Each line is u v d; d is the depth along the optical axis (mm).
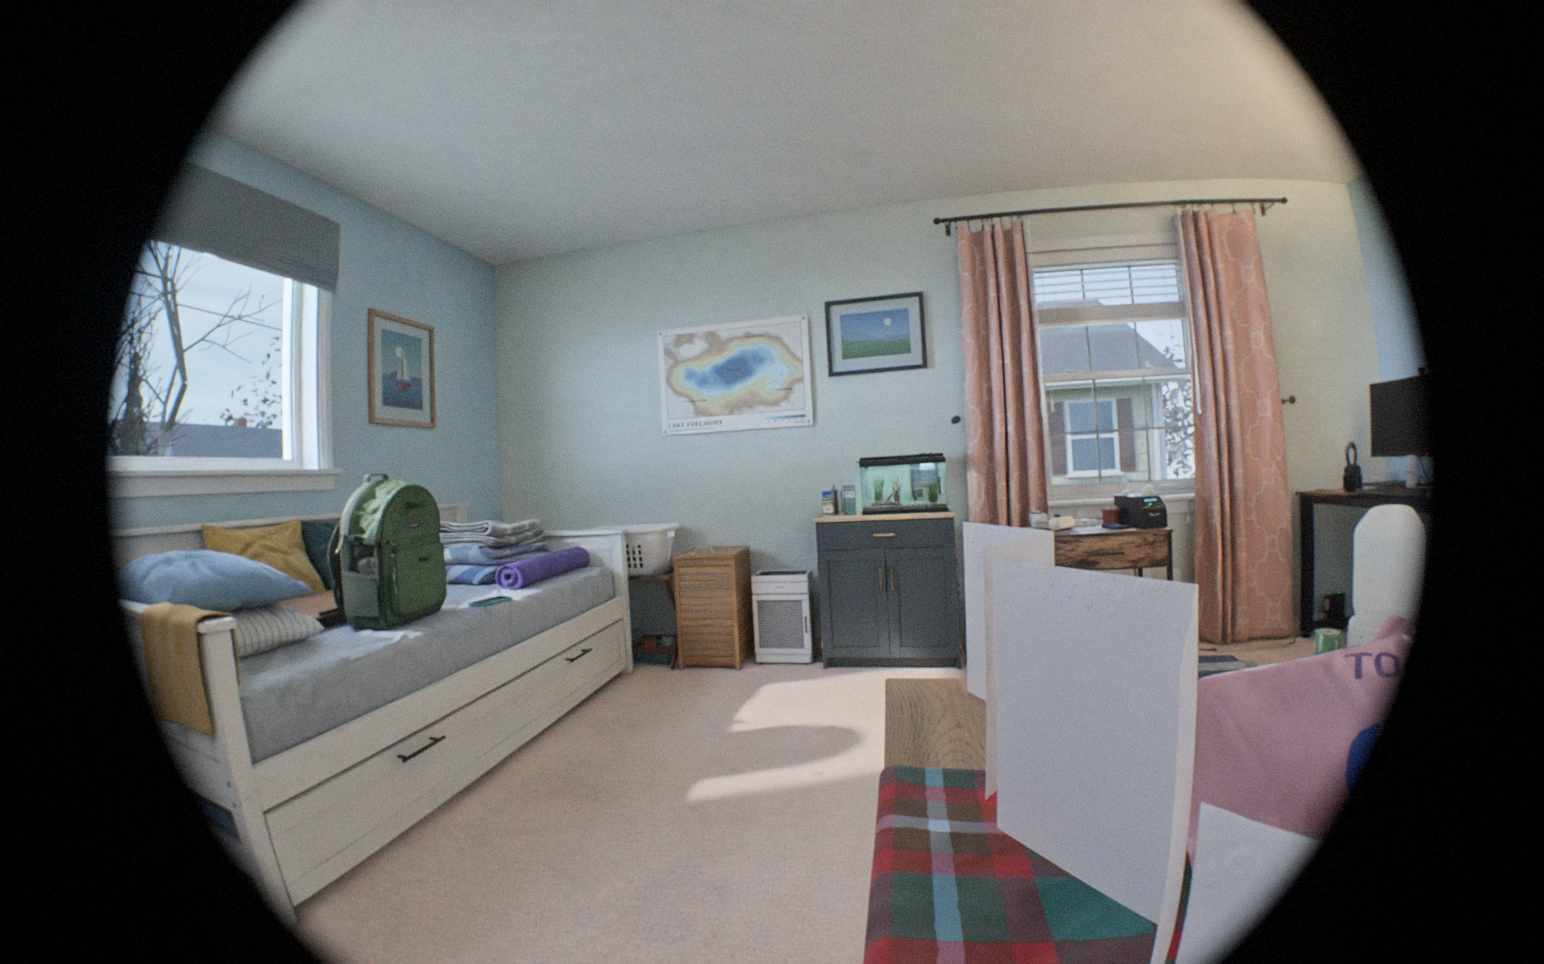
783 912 1222
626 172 2643
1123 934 247
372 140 2133
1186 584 245
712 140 2427
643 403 3436
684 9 1659
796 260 3248
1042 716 323
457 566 2543
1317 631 509
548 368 3562
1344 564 2658
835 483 3208
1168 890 157
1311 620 2571
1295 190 2691
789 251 3256
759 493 3295
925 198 3078
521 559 2664
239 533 1869
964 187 2957
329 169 2282
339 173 2329
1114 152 2574
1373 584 462
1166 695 254
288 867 1096
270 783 1107
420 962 1028
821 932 1151
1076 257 2944
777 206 3105
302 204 2261
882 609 2795
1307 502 2570
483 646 1950
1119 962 229
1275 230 2725
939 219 2969
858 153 2594
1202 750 342
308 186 2285
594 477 3501
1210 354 2714
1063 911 272
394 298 2812
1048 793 318
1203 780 333
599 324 3492
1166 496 2826
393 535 1745
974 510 2929
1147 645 263
